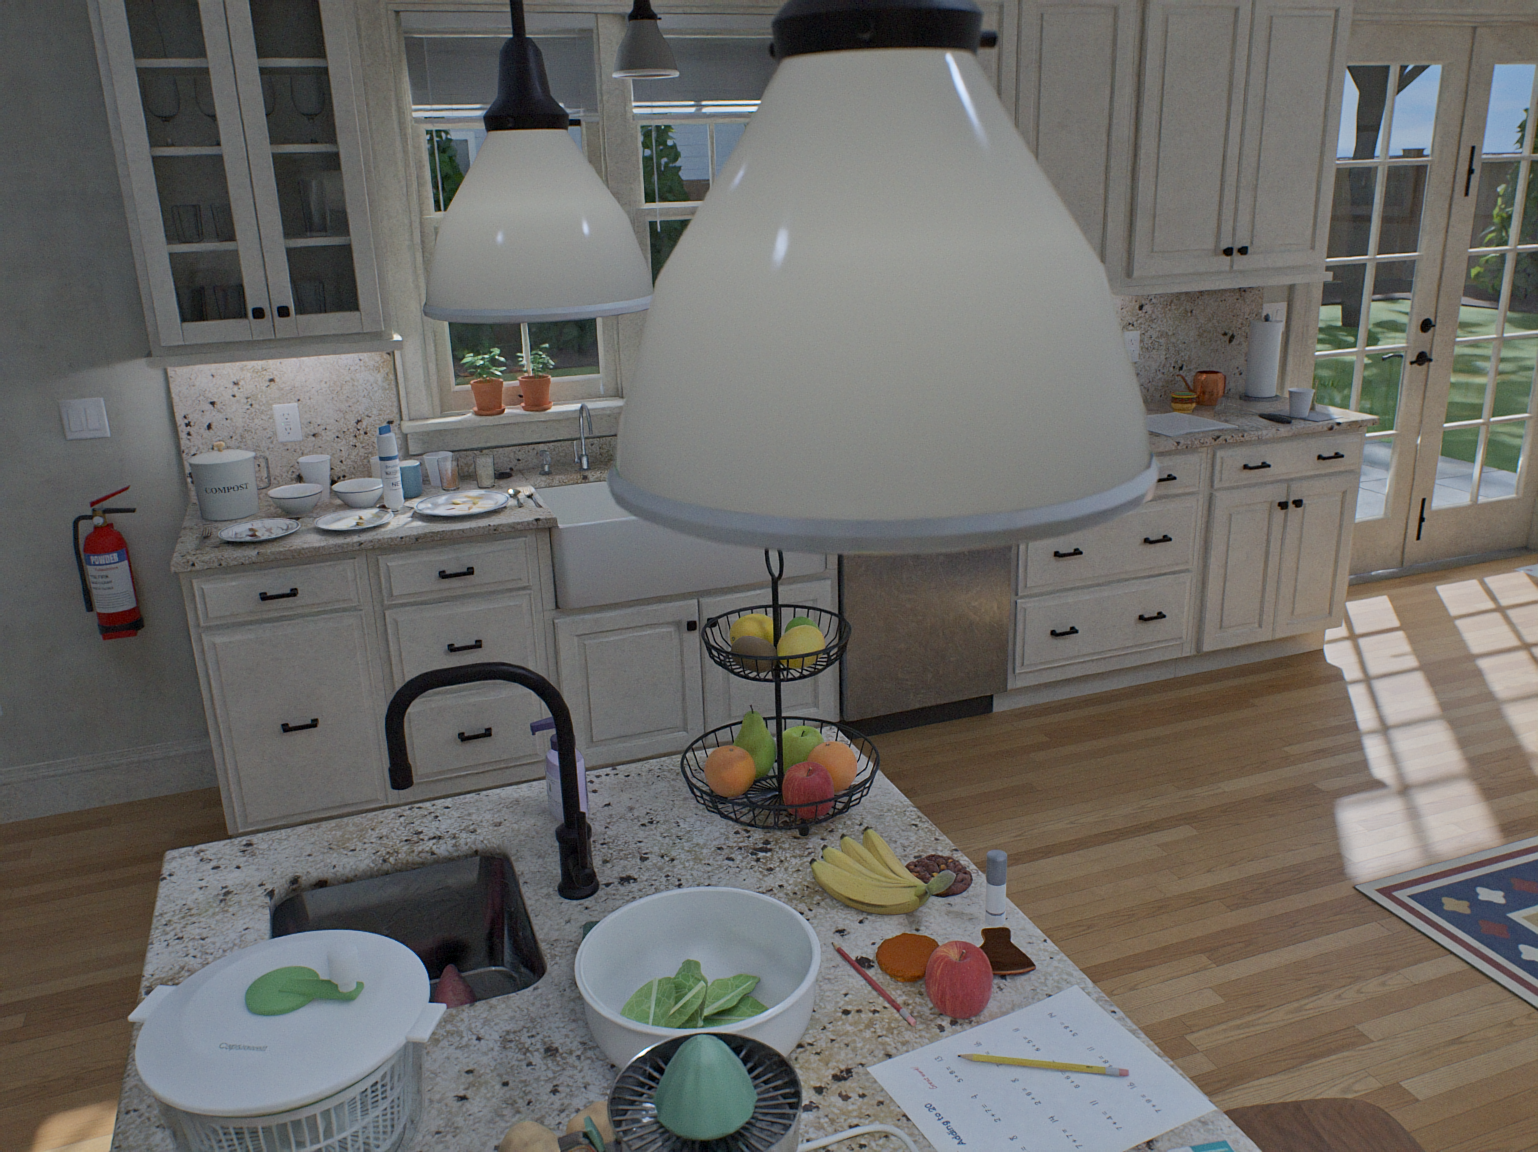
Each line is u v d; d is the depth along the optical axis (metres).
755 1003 1.381
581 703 3.677
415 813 1.871
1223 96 4.152
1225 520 4.327
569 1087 1.300
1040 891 3.262
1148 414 4.565
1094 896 3.233
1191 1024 2.747
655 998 1.346
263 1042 1.119
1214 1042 2.689
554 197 1.169
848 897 1.577
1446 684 4.434
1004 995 1.422
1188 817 3.602
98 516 3.542
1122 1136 1.211
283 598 3.288
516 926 1.811
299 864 1.741
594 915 1.600
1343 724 4.152
